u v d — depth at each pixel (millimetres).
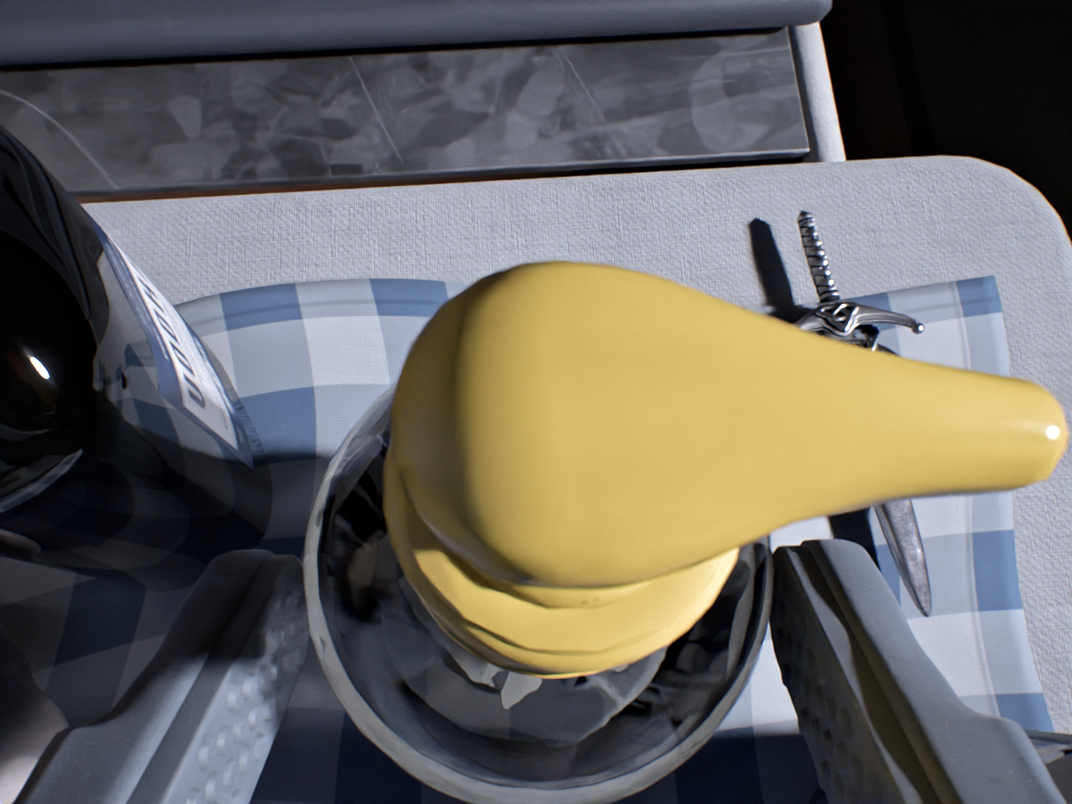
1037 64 1197
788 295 228
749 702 199
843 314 218
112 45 260
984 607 206
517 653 67
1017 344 225
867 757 85
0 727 165
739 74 277
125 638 201
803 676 107
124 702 93
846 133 1162
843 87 1182
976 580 208
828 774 98
